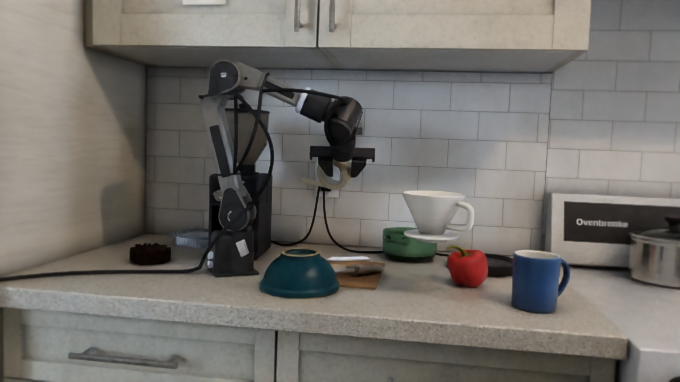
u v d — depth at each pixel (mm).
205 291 999
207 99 1116
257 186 1260
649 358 801
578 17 1104
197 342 978
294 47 1196
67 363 1012
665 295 1123
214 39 1214
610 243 1343
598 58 1395
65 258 1231
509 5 1129
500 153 1446
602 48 1392
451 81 1451
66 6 1212
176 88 1560
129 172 1507
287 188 1535
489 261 1294
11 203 1076
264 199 1322
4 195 1056
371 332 887
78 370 1007
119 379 996
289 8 1186
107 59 1377
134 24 1238
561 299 1034
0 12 1025
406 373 928
